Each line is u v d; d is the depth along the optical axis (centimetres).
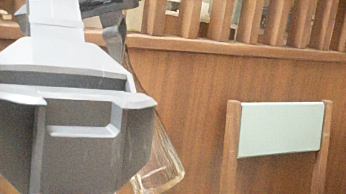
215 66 124.1
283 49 135.1
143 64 111.7
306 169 157.9
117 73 34.3
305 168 157.4
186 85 120.5
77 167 25.5
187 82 120.4
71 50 34.1
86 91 31.9
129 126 28.4
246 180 142.7
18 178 26.4
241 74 130.0
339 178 170.2
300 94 146.0
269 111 132.9
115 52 57.3
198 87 122.8
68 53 33.8
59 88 31.9
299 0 142.2
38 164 24.8
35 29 35.3
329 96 154.3
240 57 128.2
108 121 28.1
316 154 149.9
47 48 33.4
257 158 142.9
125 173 28.9
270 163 146.8
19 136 26.1
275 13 136.1
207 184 134.0
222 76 126.4
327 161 163.3
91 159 25.8
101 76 33.7
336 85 154.8
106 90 33.6
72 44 34.6
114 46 56.7
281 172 151.0
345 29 153.2
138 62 110.8
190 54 118.6
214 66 123.9
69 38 35.8
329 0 145.7
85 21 171.4
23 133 26.1
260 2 128.7
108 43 56.4
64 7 38.3
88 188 26.0
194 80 121.5
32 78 32.3
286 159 150.6
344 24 153.5
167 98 118.2
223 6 123.0
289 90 142.7
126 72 34.7
